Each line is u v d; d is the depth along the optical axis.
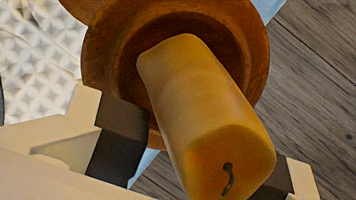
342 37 1.254
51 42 0.306
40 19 0.302
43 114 0.315
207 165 0.123
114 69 0.164
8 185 0.091
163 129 0.136
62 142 0.123
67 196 0.094
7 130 0.119
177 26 0.166
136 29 0.162
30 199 0.090
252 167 0.124
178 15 0.162
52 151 0.122
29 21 0.302
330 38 1.252
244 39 0.168
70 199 0.093
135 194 0.101
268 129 1.290
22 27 0.302
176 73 0.144
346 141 1.317
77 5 0.297
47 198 0.092
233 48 0.167
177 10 0.162
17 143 0.116
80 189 0.096
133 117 0.141
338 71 1.274
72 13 0.301
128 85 0.168
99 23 0.167
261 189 0.138
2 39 0.303
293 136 1.301
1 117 0.311
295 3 1.224
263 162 0.123
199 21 0.165
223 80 0.141
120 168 0.136
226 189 0.118
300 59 1.257
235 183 0.125
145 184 1.294
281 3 0.317
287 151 1.309
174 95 0.137
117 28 0.166
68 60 0.309
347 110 1.298
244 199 0.126
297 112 1.287
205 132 0.119
